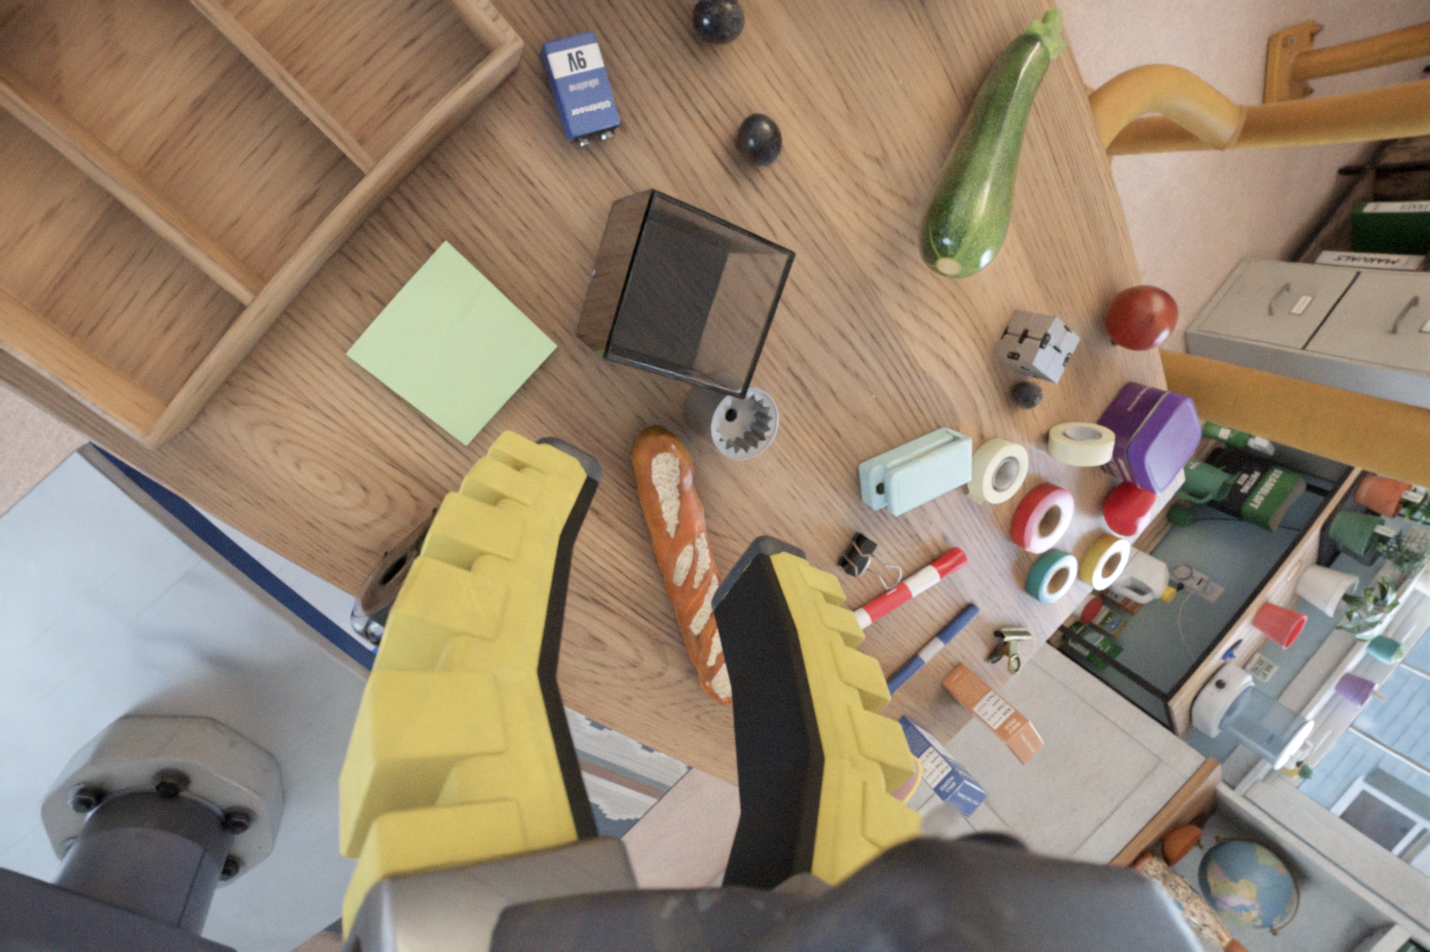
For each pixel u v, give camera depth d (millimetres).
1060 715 1490
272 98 218
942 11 316
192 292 235
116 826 319
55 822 333
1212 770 1166
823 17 294
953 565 498
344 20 216
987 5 324
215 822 370
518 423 326
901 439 439
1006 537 542
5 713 333
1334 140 814
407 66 233
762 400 331
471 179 268
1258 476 1675
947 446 421
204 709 390
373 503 312
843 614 108
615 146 286
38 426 754
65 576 320
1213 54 1322
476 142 262
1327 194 1783
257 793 389
